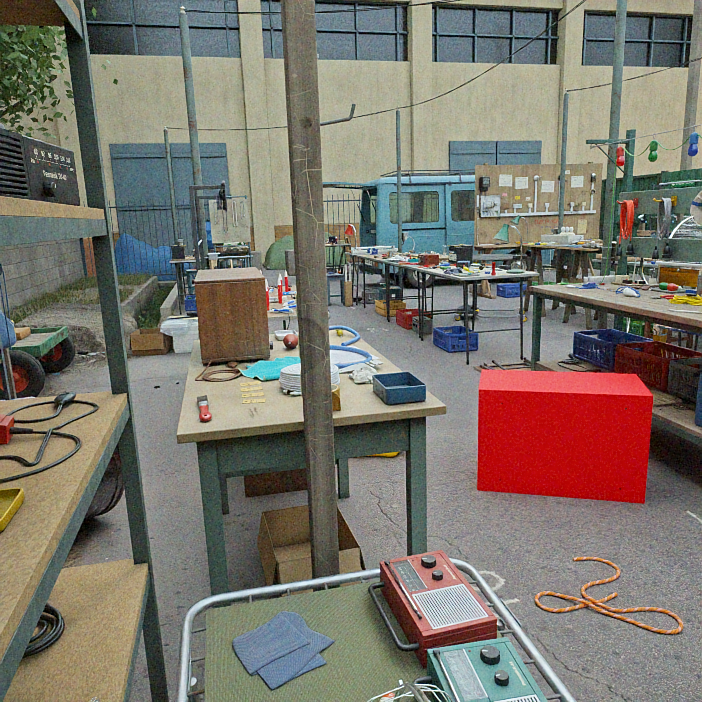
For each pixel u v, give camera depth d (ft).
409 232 32.784
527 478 8.574
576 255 20.709
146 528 3.924
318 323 4.170
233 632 3.908
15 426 3.117
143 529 3.878
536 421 8.355
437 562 4.216
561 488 8.481
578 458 8.323
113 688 2.868
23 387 13.908
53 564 1.972
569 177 29.074
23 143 2.516
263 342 6.581
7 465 2.603
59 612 3.355
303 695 3.369
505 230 15.753
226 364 6.565
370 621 3.967
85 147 3.337
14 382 13.820
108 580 3.747
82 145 3.332
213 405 5.101
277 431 4.597
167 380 15.676
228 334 6.476
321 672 3.536
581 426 8.213
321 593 4.283
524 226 29.085
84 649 3.141
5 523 2.036
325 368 4.251
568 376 8.960
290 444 4.817
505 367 15.553
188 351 19.042
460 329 18.910
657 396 9.730
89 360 18.399
